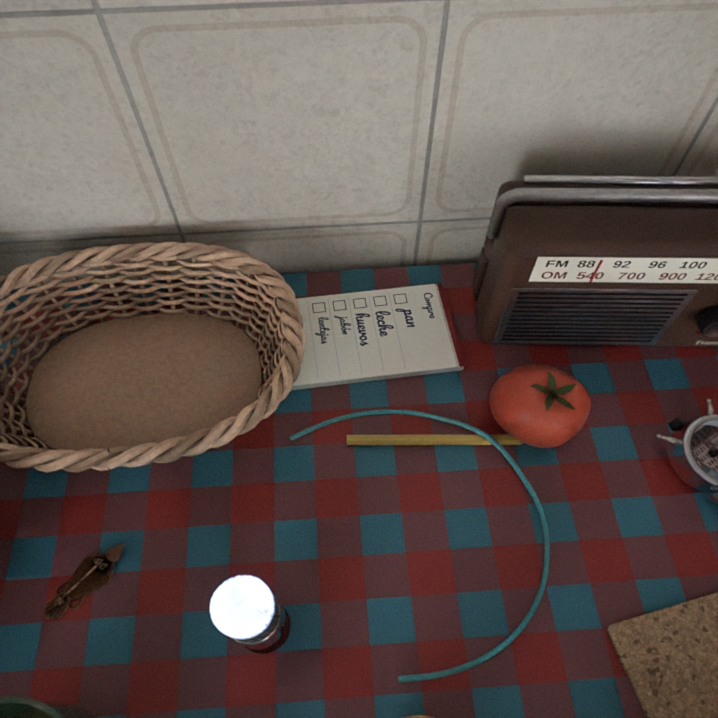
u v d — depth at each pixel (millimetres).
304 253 576
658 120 469
